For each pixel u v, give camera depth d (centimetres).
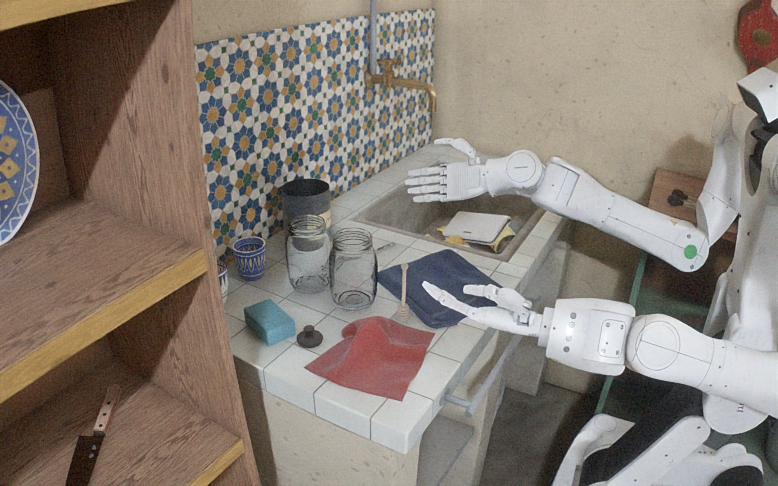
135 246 63.3
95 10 58.4
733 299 83.3
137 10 54.2
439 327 96.2
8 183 64.0
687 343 64.1
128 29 56.2
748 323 75.8
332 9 126.4
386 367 86.9
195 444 75.8
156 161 62.0
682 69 135.5
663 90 141.2
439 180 118.6
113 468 69.5
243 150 111.7
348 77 137.4
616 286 173.1
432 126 186.9
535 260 119.1
